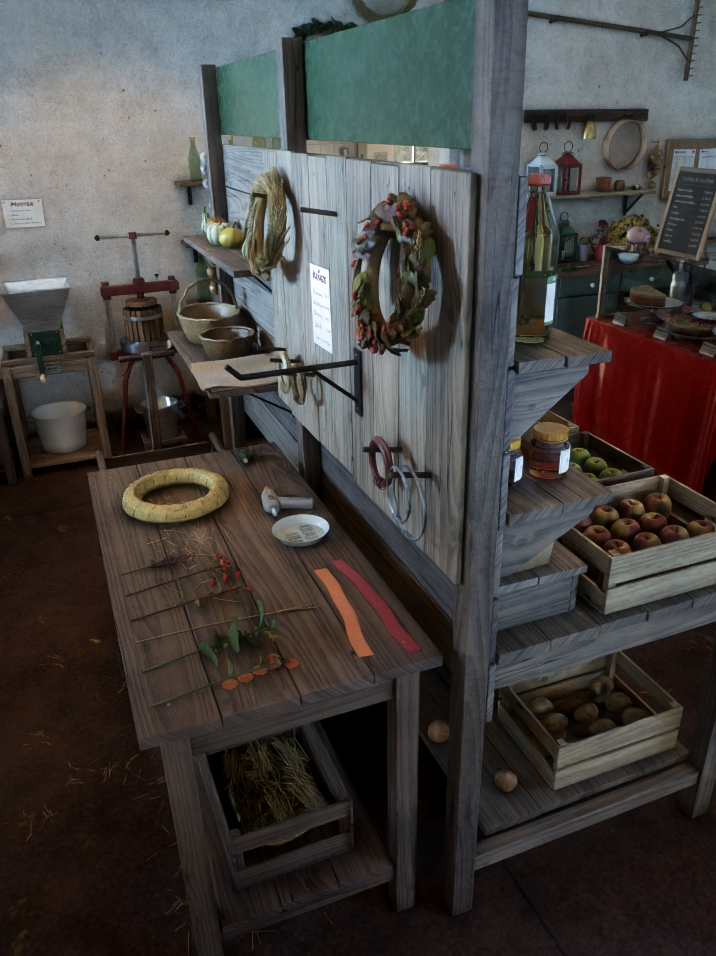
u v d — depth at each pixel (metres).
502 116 1.165
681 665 2.789
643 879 2.009
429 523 1.595
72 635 3.026
